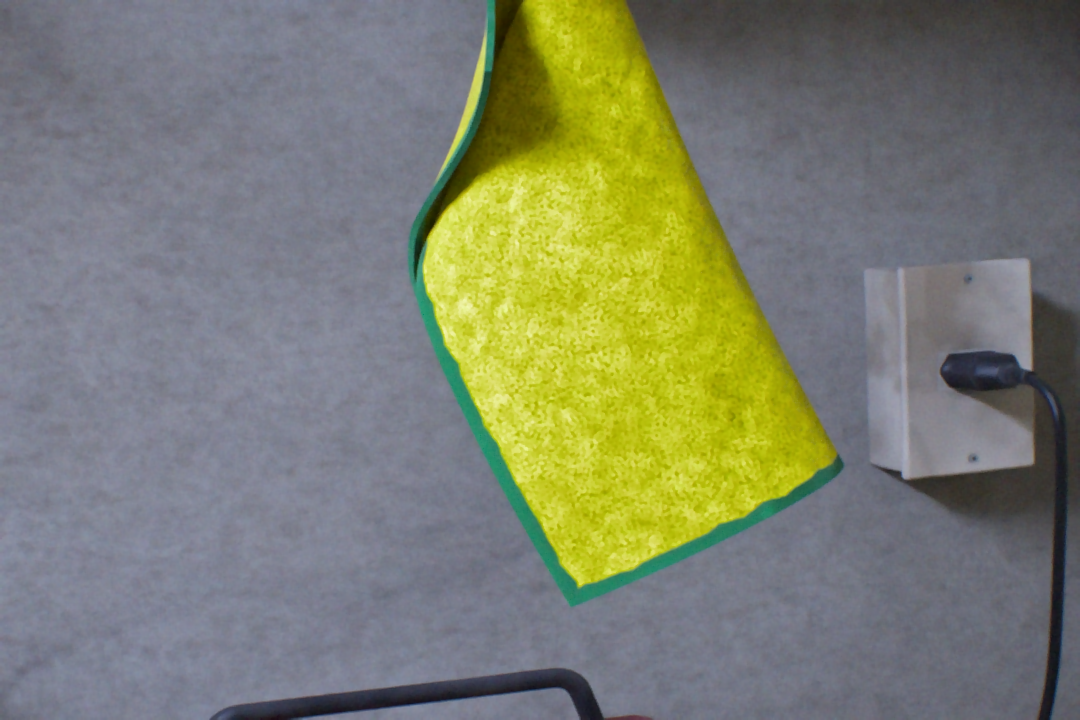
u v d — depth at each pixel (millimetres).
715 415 712
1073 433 1293
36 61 1064
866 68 1219
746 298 723
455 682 1037
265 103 1105
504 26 731
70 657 1102
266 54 1103
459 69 1138
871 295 1227
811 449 725
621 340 708
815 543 1240
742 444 714
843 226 1225
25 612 1092
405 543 1157
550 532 717
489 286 712
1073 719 1316
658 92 717
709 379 712
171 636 1119
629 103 709
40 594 1093
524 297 709
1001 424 1228
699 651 1223
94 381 1091
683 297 711
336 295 1129
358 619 1152
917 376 1206
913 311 1201
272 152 1109
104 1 1072
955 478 1268
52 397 1085
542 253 707
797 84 1206
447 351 719
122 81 1080
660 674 1216
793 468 720
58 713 1103
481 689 1038
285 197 1114
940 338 1209
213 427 1115
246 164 1106
